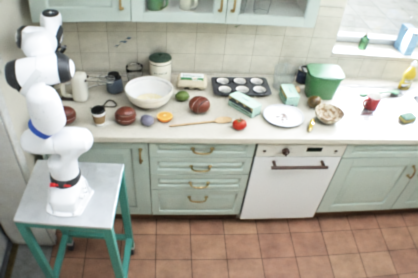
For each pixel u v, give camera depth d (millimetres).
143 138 1993
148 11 1835
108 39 2253
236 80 2399
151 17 1853
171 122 2090
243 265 2431
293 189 2393
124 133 2002
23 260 2329
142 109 2159
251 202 2462
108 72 2413
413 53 2492
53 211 1631
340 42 2511
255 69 2460
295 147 2127
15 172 1921
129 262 2207
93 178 1803
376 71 2508
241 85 2346
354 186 2432
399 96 2436
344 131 2122
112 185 1779
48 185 1748
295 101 2236
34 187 1732
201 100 2098
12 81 1258
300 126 2131
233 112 2187
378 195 2523
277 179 2316
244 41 2315
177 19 1869
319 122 2168
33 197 1687
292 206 2521
